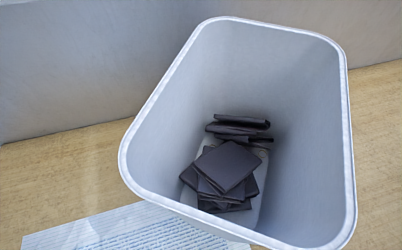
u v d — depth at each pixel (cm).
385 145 52.6
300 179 26.1
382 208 43.8
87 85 44.9
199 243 40.0
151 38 40.1
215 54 35.2
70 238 40.4
